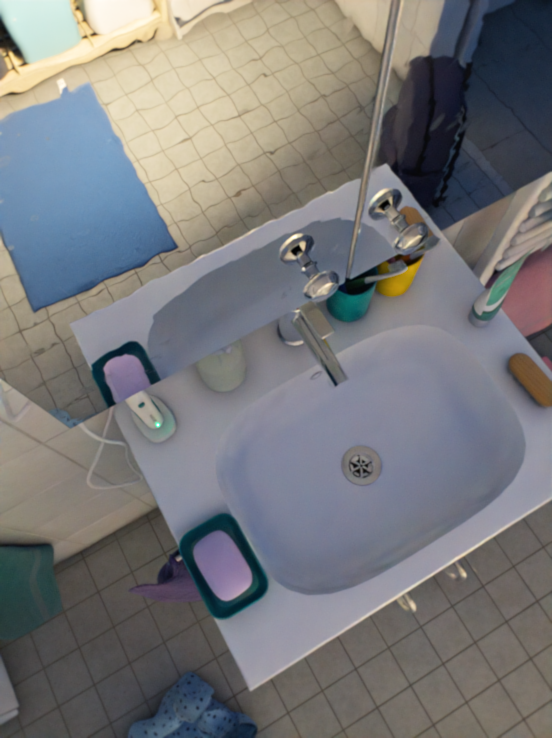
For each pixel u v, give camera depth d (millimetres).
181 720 1425
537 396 847
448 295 935
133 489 1394
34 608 1280
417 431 978
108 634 1564
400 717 1480
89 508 1339
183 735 1460
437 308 928
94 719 1497
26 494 1064
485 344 905
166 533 1649
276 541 913
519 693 1492
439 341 941
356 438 977
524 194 913
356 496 945
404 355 991
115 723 1493
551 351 1802
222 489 853
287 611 783
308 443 976
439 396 989
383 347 963
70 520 1341
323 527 929
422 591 1579
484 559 1603
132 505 1510
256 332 922
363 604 784
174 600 1104
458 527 814
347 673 1518
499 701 1487
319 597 788
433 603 1569
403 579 793
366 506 939
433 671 1514
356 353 941
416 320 922
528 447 849
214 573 765
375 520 930
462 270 949
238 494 917
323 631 774
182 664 1535
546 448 848
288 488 951
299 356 906
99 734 1486
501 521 815
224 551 774
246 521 885
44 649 1556
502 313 922
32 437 886
